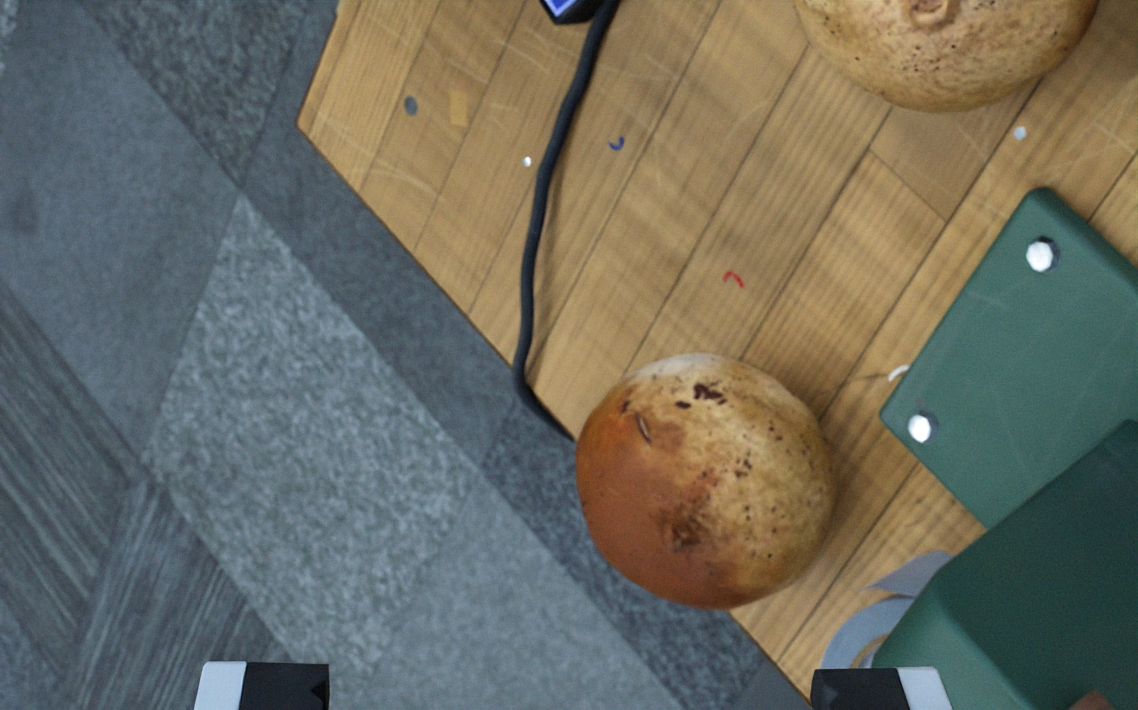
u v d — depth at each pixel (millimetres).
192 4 2549
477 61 938
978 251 773
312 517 2612
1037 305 744
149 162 2689
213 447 2732
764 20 819
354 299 2456
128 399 2851
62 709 3177
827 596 863
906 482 821
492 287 965
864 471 835
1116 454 705
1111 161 726
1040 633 618
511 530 2351
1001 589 626
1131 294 717
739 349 867
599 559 2259
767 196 838
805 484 802
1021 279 746
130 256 2769
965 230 775
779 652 889
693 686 2201
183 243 2676
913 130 781
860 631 795
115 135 2730
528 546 2336
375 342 2446
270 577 2707
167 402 2785
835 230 818
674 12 851
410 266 2371
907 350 806
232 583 2772
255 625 2756
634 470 804
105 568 2994
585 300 924
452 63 950
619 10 871
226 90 2540
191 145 2616
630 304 905
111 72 2704
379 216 1011
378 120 995
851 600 854
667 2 852
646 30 863
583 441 832
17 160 2914
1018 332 752
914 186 787
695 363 817
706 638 2171
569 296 931
